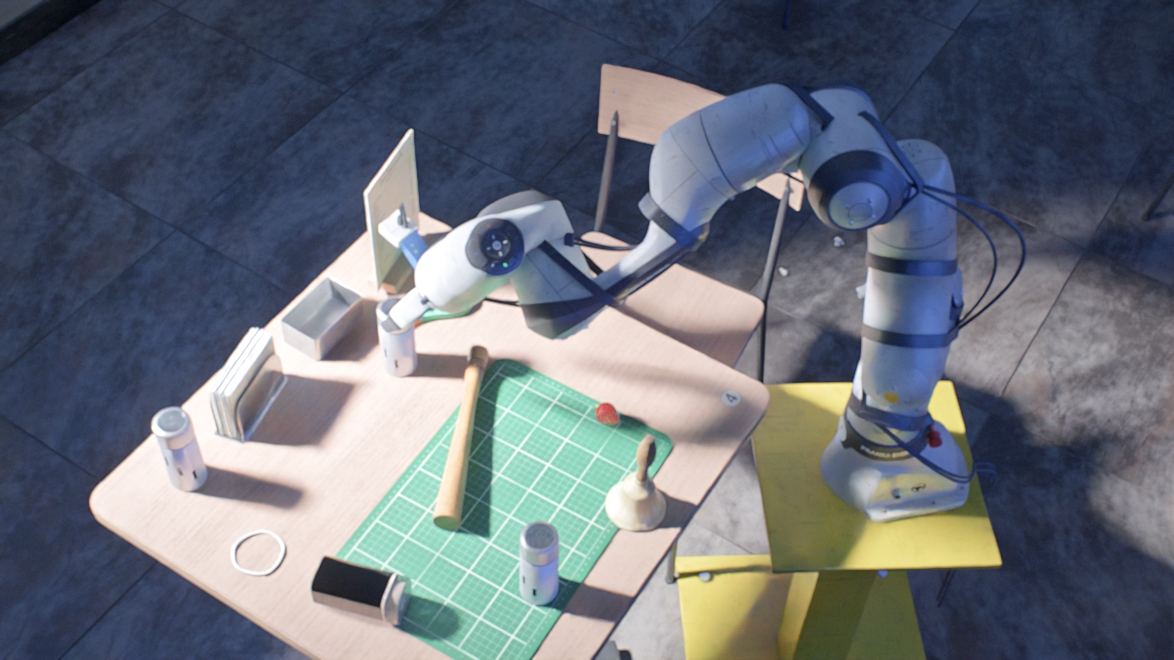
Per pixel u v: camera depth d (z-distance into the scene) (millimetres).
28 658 2547
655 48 3792
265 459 1952
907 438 2003
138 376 2982
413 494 1922
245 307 3122
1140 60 3852
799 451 2166
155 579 2665
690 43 3813
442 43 3766
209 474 1931
